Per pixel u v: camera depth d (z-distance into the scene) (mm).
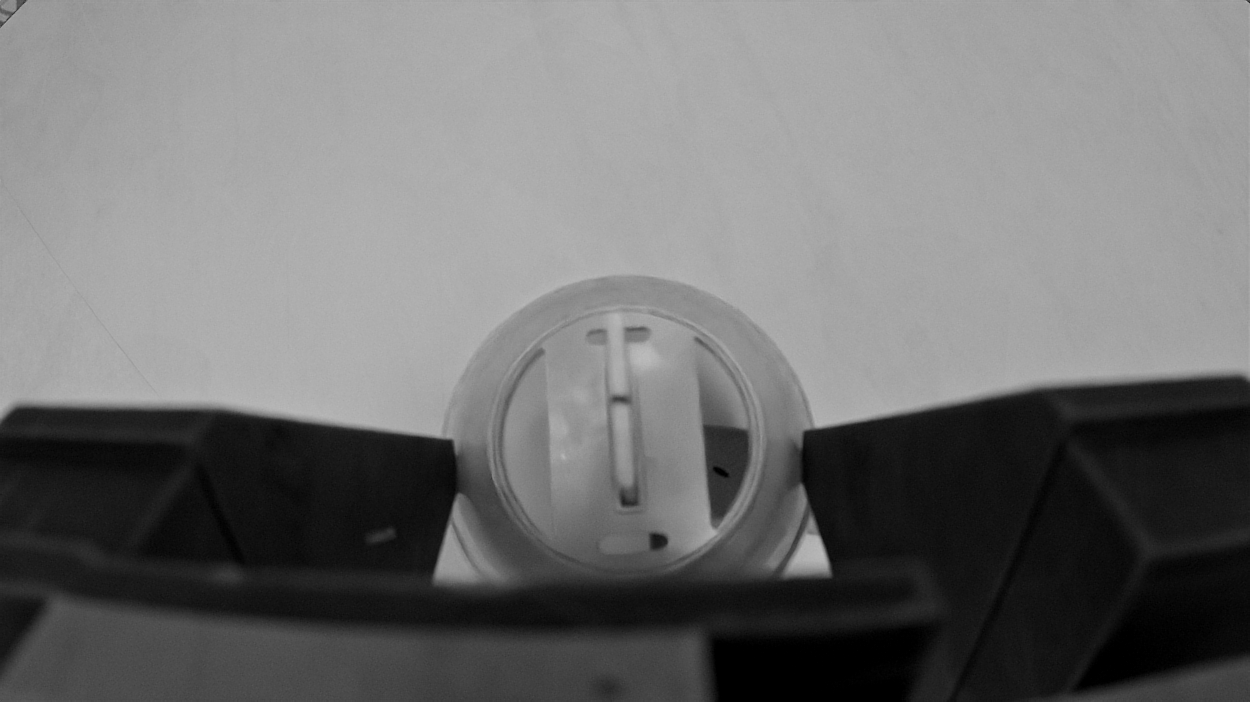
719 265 263
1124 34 286
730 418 247
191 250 278
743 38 291
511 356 149
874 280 258
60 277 279
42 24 328
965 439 73
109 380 263
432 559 126
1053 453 55
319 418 255
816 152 274
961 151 272
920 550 84
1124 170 266
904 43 288
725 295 260
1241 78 278
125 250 281
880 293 257
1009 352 248
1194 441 52
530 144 282
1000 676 63
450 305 264
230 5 316
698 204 270
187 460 55
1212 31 286
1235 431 53
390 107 291
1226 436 52
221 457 59
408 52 299
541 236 270
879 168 271
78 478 52
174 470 54
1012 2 293
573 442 137
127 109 303
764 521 139
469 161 281
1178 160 267
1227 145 268
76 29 324
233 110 297
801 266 261
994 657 64
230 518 59
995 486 66
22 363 268
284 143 290
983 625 67
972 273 257
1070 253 257
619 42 294
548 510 242
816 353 252
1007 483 63
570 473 135
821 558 232
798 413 151
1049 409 56
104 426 55
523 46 296
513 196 276
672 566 130
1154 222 259
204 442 56
